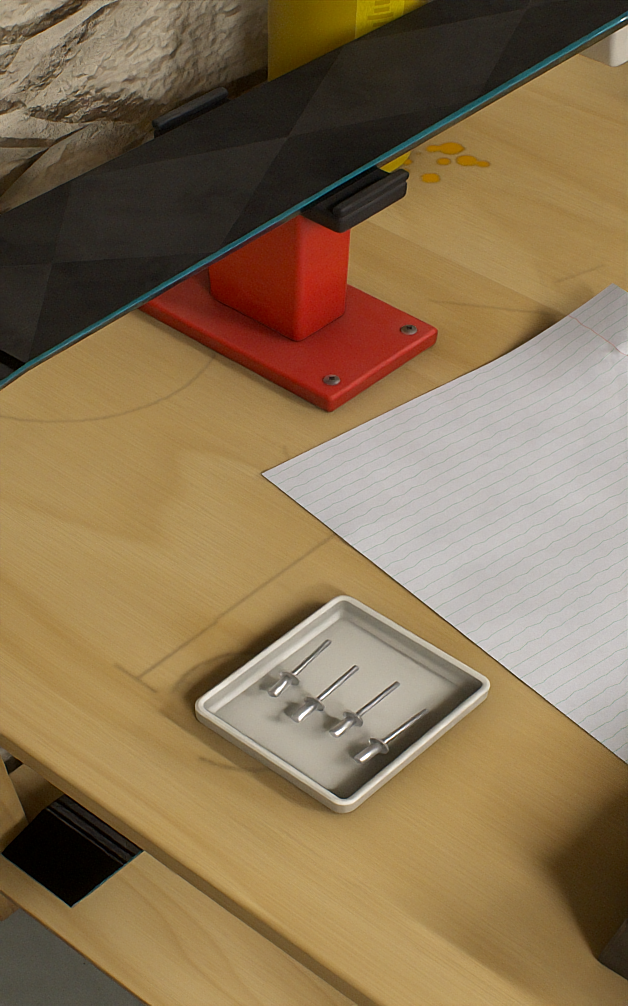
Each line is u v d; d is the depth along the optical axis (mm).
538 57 727
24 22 743
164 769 612
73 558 683
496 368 769
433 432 738
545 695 638
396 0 762
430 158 888
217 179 659
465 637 658
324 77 712
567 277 819
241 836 592
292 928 567
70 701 632
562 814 601
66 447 729
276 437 735
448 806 603
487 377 765
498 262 826
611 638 658
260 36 885
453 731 626
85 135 833
